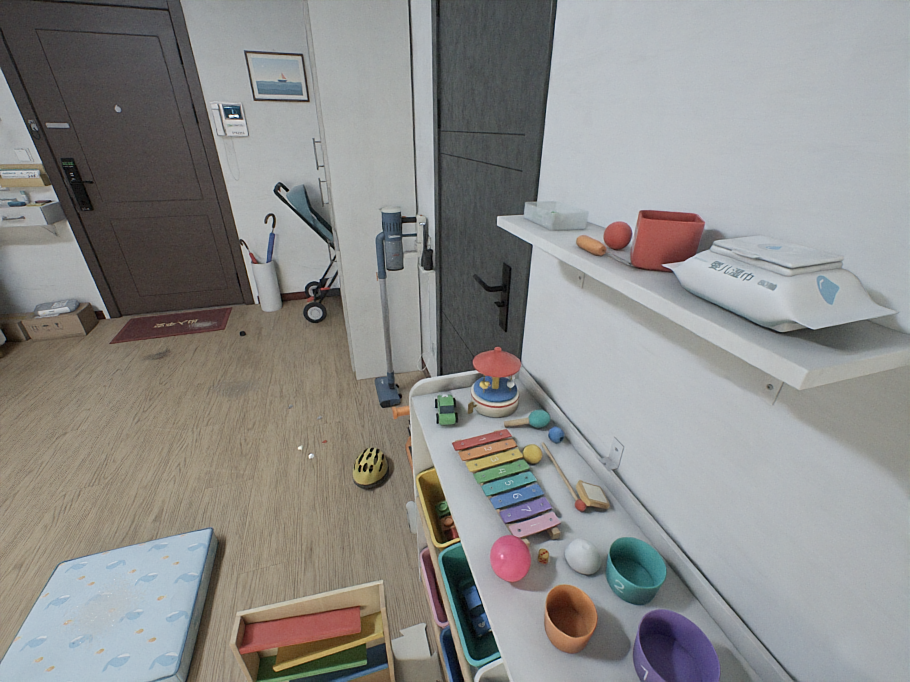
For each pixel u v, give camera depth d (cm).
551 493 76.3
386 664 106.4
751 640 51.6
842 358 31.3
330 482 179.4
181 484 177.6
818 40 38.6
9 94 253.9
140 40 260.6
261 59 282.0
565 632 55.0
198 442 201.2
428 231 200.4
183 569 134.2
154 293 329.6
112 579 130.5
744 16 44.7
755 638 51.8
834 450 41.9
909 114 33.3
